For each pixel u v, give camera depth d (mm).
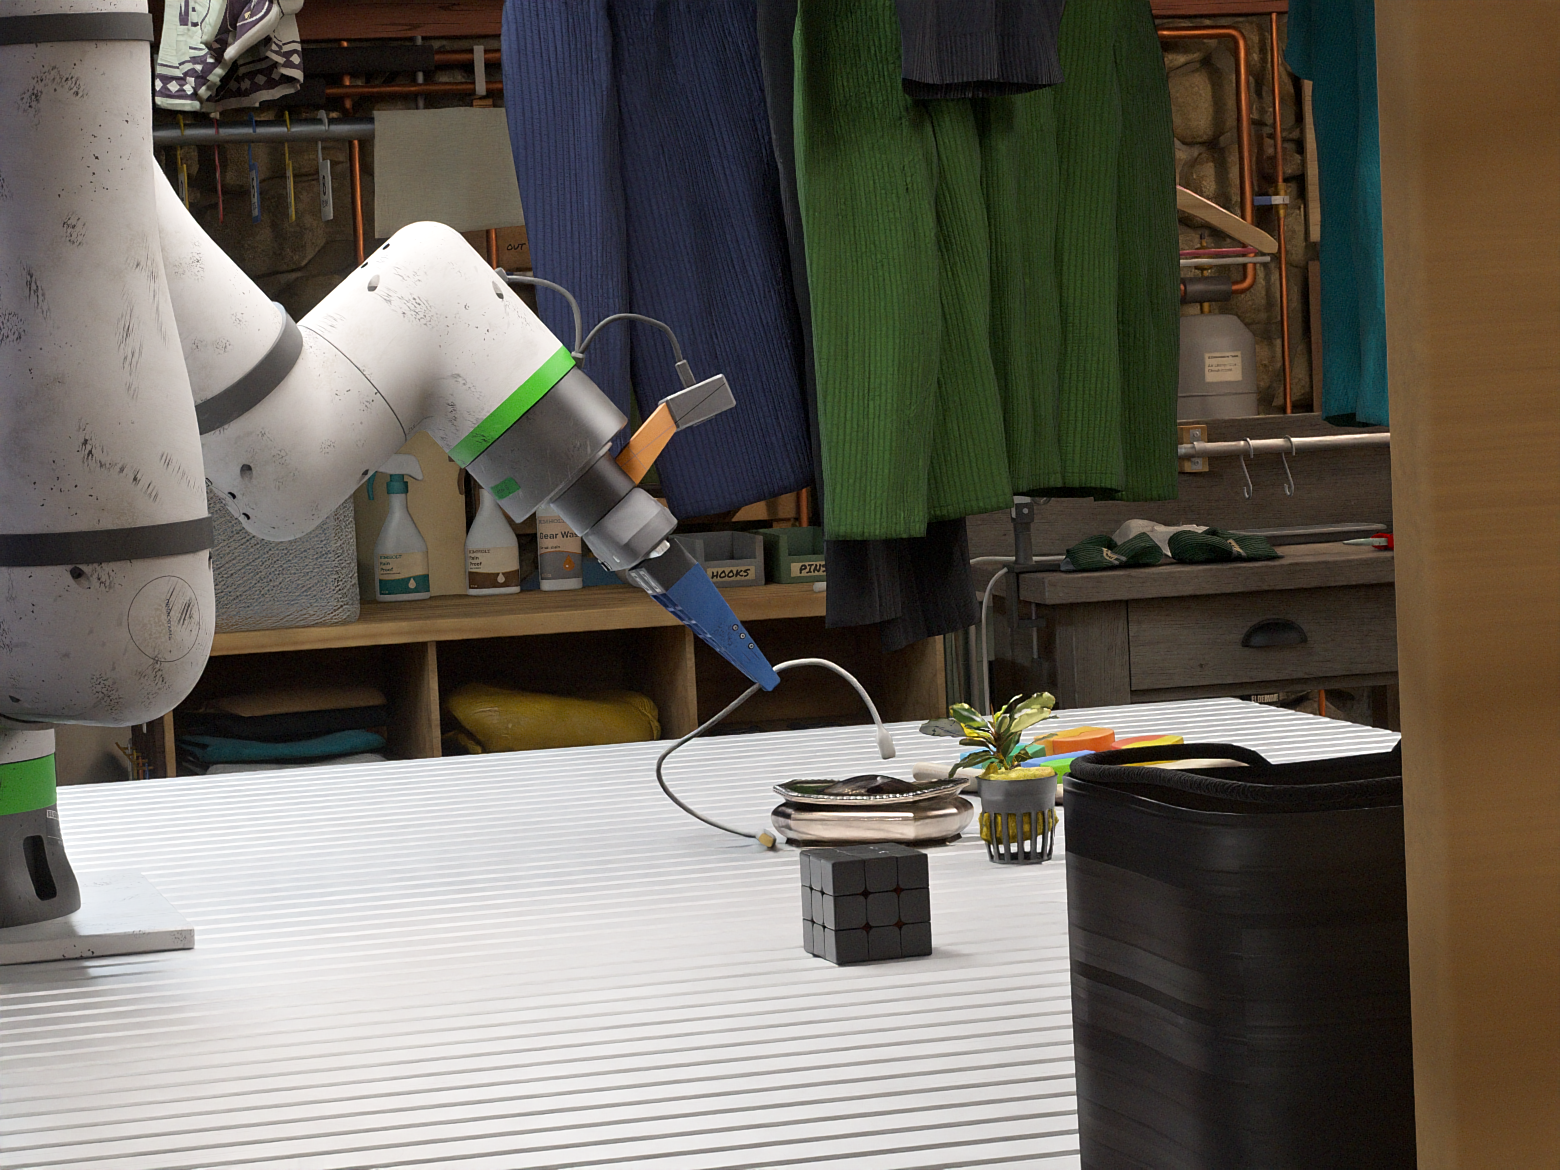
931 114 4034
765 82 4017
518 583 6034
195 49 3933
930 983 2068
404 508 5988
